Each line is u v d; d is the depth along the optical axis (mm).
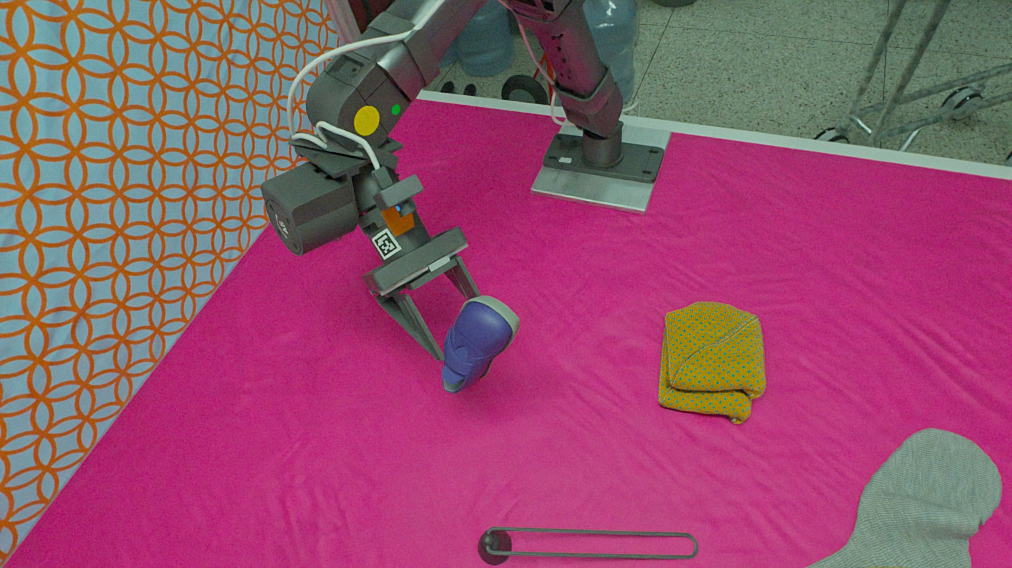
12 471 626
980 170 750
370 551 584
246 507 635
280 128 892
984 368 590
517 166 901
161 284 756
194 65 724
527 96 2094
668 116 2090
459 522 588
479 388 677
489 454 626
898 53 2096
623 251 764
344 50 409
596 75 675
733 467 575
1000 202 711
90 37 598
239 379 743
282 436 682
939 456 545
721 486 566
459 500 601
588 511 573
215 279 841
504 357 697
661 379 640
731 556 527
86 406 694
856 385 604
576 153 864
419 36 438
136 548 626
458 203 873
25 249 588
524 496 593
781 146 837
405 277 506
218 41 749
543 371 677
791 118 1978
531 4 553
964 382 586
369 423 673
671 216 787
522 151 921
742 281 705
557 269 765
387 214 479
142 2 641
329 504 622
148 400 746
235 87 793
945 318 631
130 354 736
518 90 2088
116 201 670
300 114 926
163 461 687
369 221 504
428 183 912
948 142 1796
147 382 765
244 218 867
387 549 583
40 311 617
